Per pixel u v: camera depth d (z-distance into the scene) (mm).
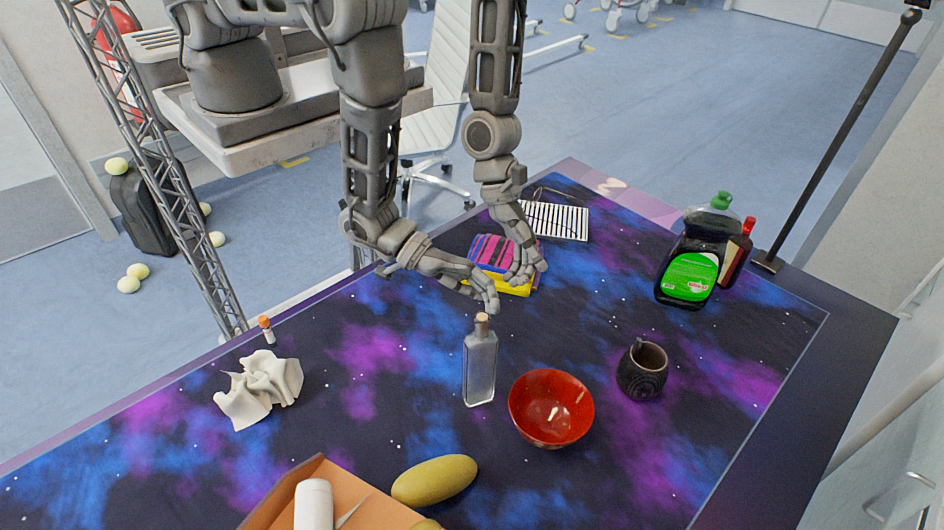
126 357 1851
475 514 711
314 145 904
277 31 967
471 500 725
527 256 801
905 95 1652
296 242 2376
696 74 4202
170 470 738
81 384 1759
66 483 718
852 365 942
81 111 2011
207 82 778
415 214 2581
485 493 733
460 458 714
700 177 2976
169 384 846
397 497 655
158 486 720
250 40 803
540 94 3761
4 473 726
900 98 1664
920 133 1673
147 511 695
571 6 5061
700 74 4206
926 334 1239
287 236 2405
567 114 3528
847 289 2080
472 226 1204
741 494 750
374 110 592
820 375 921
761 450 805
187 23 723
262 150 839
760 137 3396
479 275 770
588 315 1005
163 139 1050
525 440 798
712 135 3387
